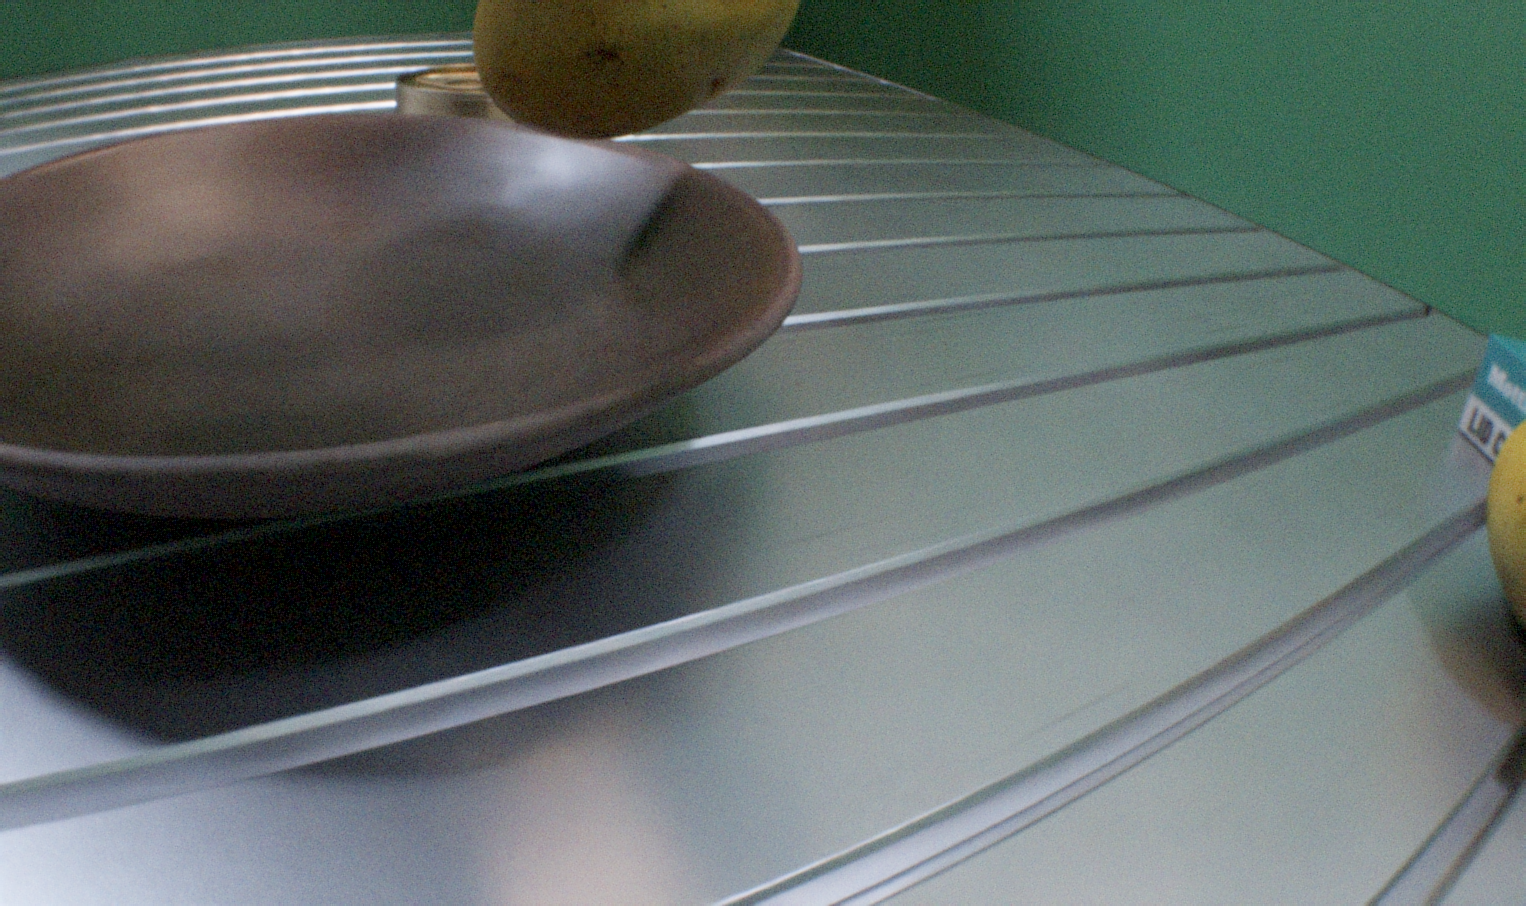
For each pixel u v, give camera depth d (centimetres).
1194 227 55.4
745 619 21.1
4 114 54.2
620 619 20.1
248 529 20.8
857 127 64.7
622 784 16.4
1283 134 56.4
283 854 13.9
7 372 21.4
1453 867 17.2
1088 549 24.3
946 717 18.7
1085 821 16.6
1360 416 35.0
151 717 15.6
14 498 20.2
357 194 33.2
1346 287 50.3
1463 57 45.4
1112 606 22.3
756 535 23.2
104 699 15.7
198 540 20.2
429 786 15.7
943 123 70.6
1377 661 21.3
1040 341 35.7
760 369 30.7
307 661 17.6
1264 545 25.4
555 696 19.2
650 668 20.2
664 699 18.3
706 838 15.6
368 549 20.8
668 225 30.3
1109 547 24.5
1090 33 66.7
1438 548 28.5
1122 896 15.2
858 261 40.6
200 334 26.6
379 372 26.0
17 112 54.6
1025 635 21.1
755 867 15.2
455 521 22.1
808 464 26.2
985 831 17.9
